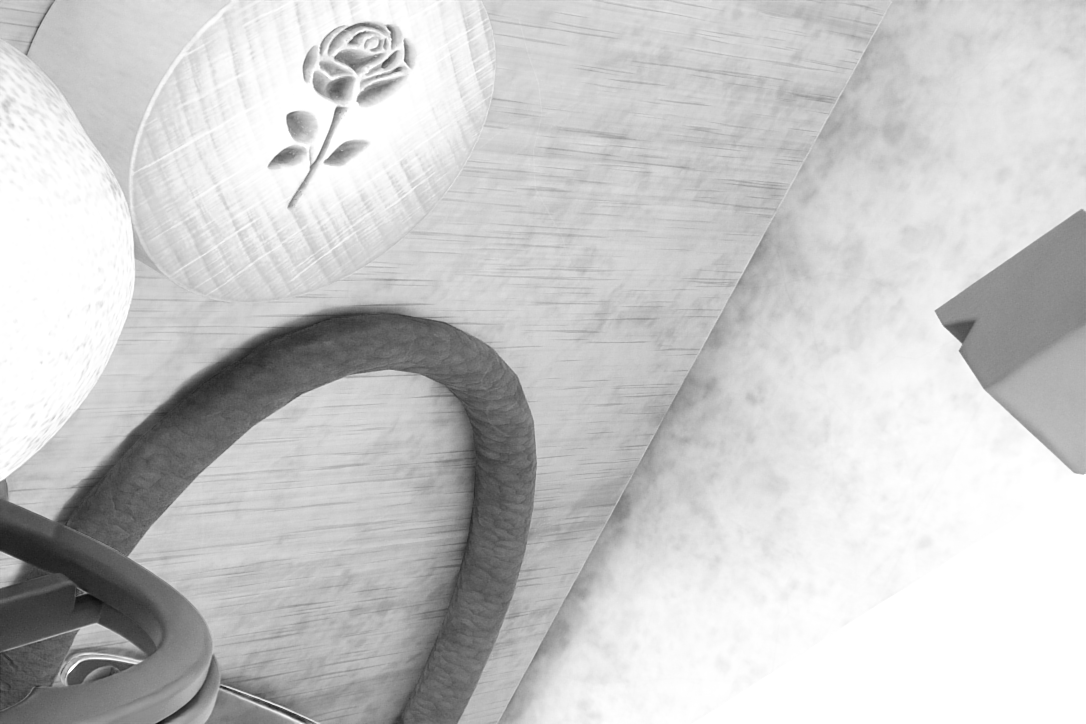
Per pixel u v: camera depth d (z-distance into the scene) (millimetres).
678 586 468
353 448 374
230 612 377
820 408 446
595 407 422
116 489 327
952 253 428
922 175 431
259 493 363
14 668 331
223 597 373
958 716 58
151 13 265
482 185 356
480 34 296
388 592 409
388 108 292
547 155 363
